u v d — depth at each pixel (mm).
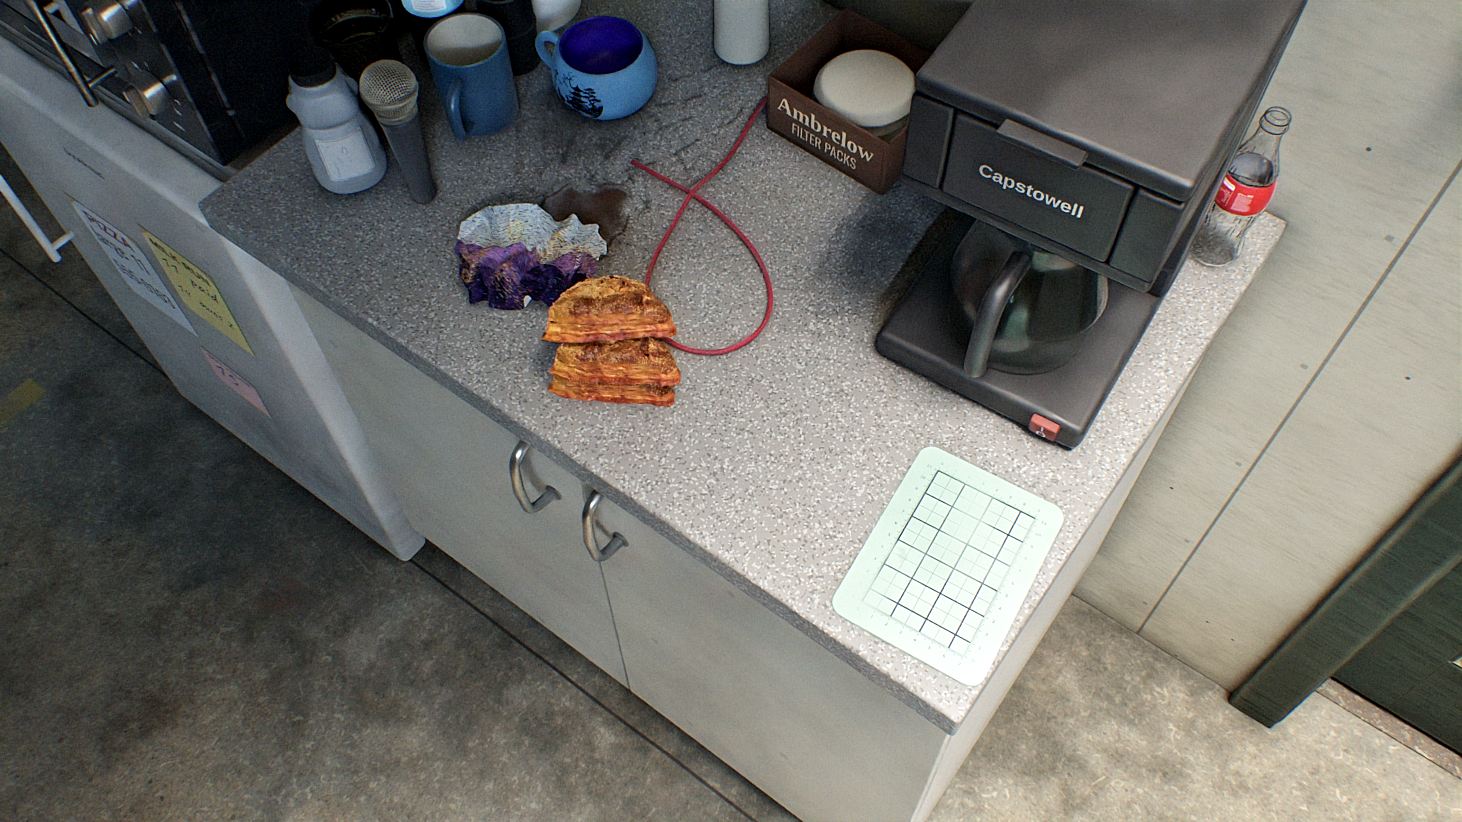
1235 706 1856
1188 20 856
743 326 1129
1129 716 1854
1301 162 1143
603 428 1069
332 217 1202
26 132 1488
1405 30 996
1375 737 1836
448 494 1578
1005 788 1796
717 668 1374
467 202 1213
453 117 1186
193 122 1254
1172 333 1123
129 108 1387
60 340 2241
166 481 2081
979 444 1059
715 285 1156
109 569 1993
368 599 1962
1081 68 831
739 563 998
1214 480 1544
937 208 1207
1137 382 1094
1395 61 1019
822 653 1126
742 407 1081
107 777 1810
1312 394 1339
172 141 1361
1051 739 1835
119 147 1339
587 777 1806
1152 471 1609
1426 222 1106
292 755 1827
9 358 2220
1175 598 1787
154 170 1321
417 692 1878
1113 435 1064
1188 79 824
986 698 1300
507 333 1126
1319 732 1840
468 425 1313
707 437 1064
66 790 1800
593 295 1020
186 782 1806
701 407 1081
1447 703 1744
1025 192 853
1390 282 1175
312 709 1865
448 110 1183
